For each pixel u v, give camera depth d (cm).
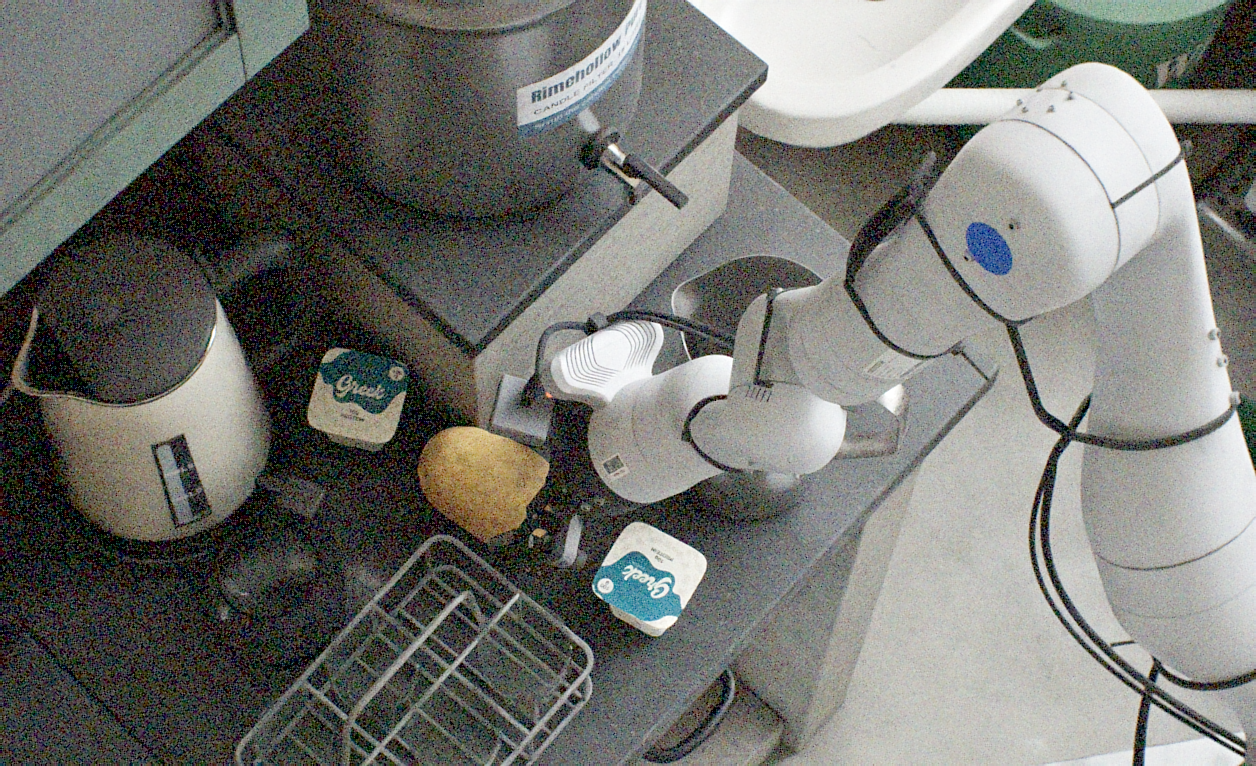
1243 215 286.7
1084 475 132.5
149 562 178.8
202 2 123.9
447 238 169.8
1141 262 126.9
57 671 177.6
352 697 177.5
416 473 184.5
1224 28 296.0
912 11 216.0
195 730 176.1
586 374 163.1
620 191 171.6
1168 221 123.8
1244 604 131.1
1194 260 125.4
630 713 177.5
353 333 187.6
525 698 177.8
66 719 176.2
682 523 183.5
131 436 166.2
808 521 183.8
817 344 141.2
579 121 163.4
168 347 163.5
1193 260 125.4
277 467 182.3
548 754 176.2
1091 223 119.4
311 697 177.4
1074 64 260.4
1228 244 285.6
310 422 180.3
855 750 260.1
